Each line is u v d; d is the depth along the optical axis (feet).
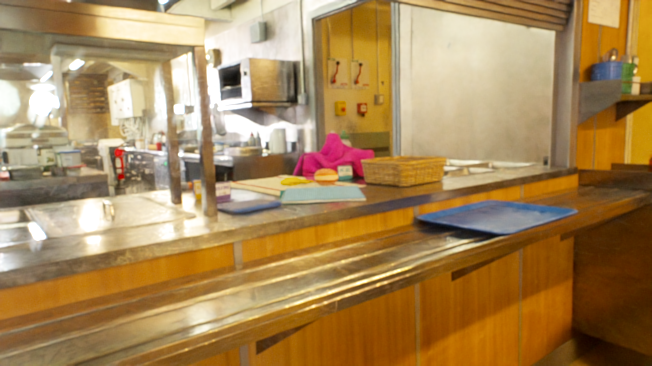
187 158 14.046
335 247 3.643
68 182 7.931
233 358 3.396
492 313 5.501
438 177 5.439
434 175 5.393
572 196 5.675
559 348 6.631
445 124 8.624
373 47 13.475
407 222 4.448
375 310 4.275
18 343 2.216
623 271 6.177
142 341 2.154
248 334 2.267
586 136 6.620
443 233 3.975
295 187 5.312
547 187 6.064
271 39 13.326
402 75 9.366
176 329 2.255
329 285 2.819
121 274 2.863
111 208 4.003
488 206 5.093
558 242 6.375
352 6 10.500
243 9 14.497
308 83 12.066
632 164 6.963
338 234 3.921
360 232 4.077
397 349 4.508
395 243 3.748
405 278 2.949
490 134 7.885
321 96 12.027
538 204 5.229
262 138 14.409
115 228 3.385
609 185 6.253
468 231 4.070
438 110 8.723
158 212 4.064
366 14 13.205
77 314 2.513
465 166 7.291
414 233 4.064
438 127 8.766
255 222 3.452
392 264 3.161
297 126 12.719
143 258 2.910
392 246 3.612
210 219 3.654
